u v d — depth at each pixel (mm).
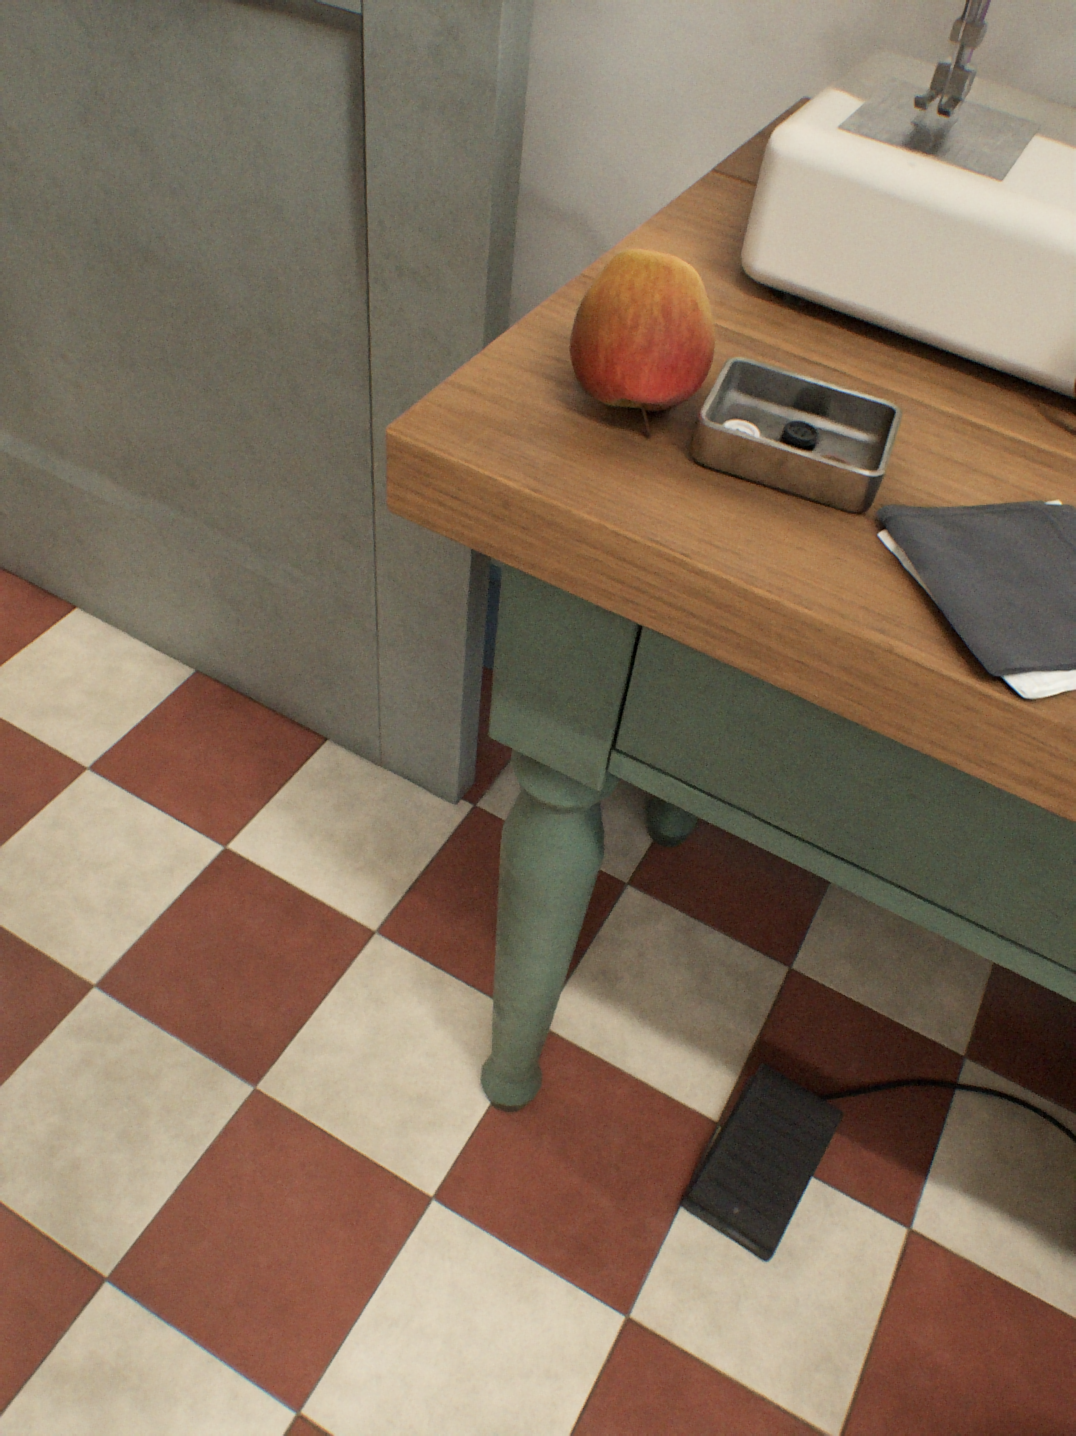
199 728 1303
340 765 1291
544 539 452
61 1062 1026
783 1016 1143
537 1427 876
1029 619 407
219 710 1324
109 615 1373
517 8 663
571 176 930
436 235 778
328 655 1192
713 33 801
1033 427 513
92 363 1066
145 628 1349
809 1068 1108
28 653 1349
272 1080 1039
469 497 457
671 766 569
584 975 1149
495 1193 994
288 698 1291
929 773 487
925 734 421
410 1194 985
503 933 797
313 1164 993
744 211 631
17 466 1251
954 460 486
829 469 438
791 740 515
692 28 806
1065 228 470
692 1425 889
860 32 755
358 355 899
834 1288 971
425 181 753
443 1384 889
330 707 1259
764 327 545
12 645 1355
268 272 880
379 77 718
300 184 809
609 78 860
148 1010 1070
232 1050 1054
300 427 982
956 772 478
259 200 837
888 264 513
